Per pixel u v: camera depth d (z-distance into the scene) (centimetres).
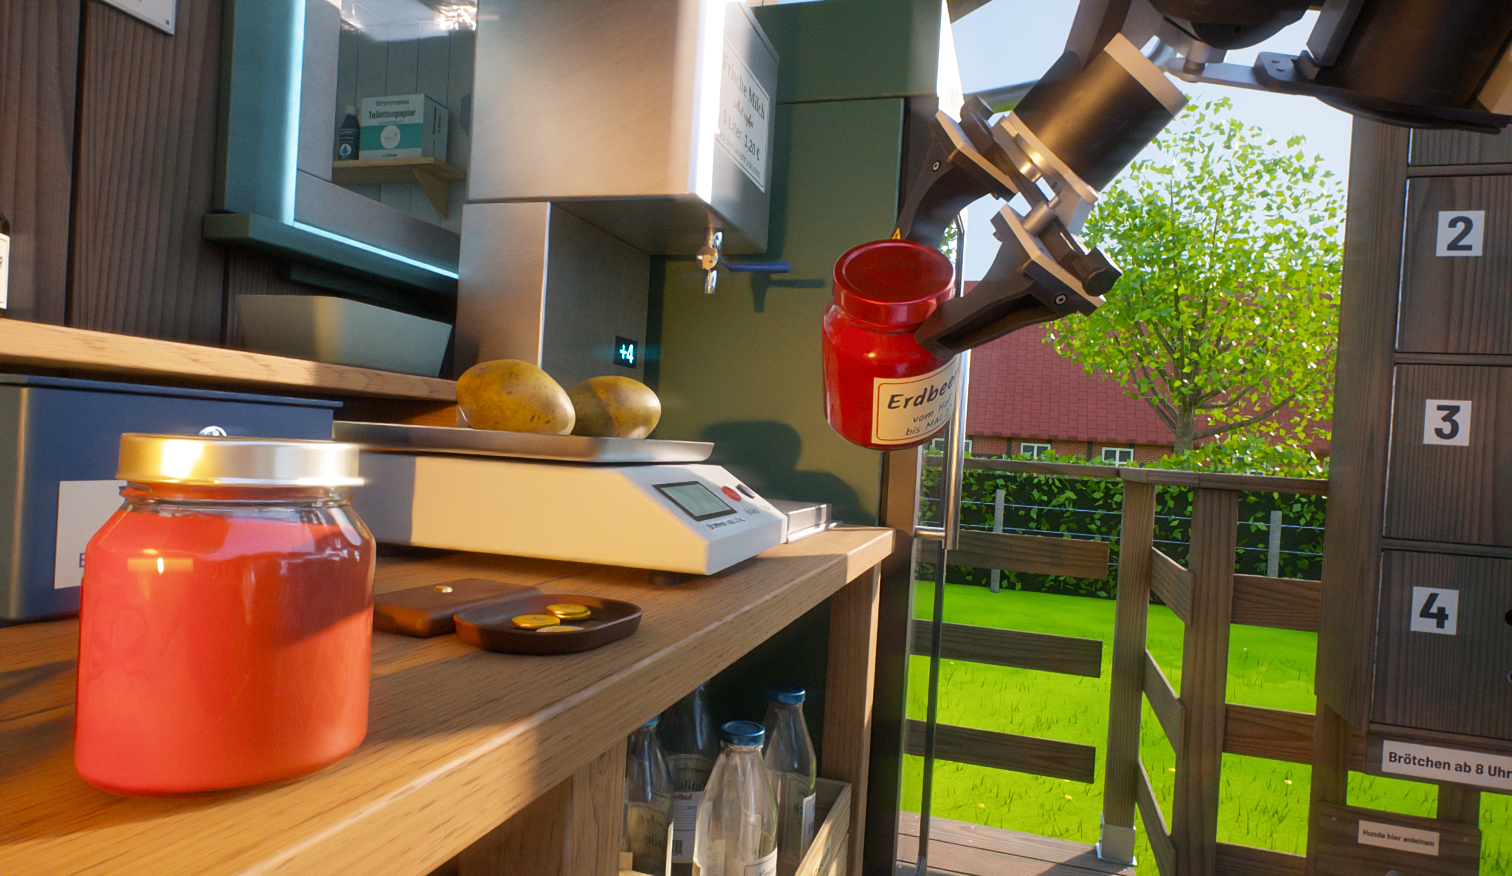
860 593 111.9
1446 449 134.5
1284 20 34.9
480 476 62.1
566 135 98.2
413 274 103.0
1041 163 38.6
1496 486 132.6
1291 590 168.3
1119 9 34.7
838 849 106.6
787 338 126.2
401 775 25.2
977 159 43.1
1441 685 134.5
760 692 127.0
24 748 25.5
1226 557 165.5
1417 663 135.5
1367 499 139.9
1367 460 140.9
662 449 70.6
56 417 39.4
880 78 122.5
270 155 88.1
